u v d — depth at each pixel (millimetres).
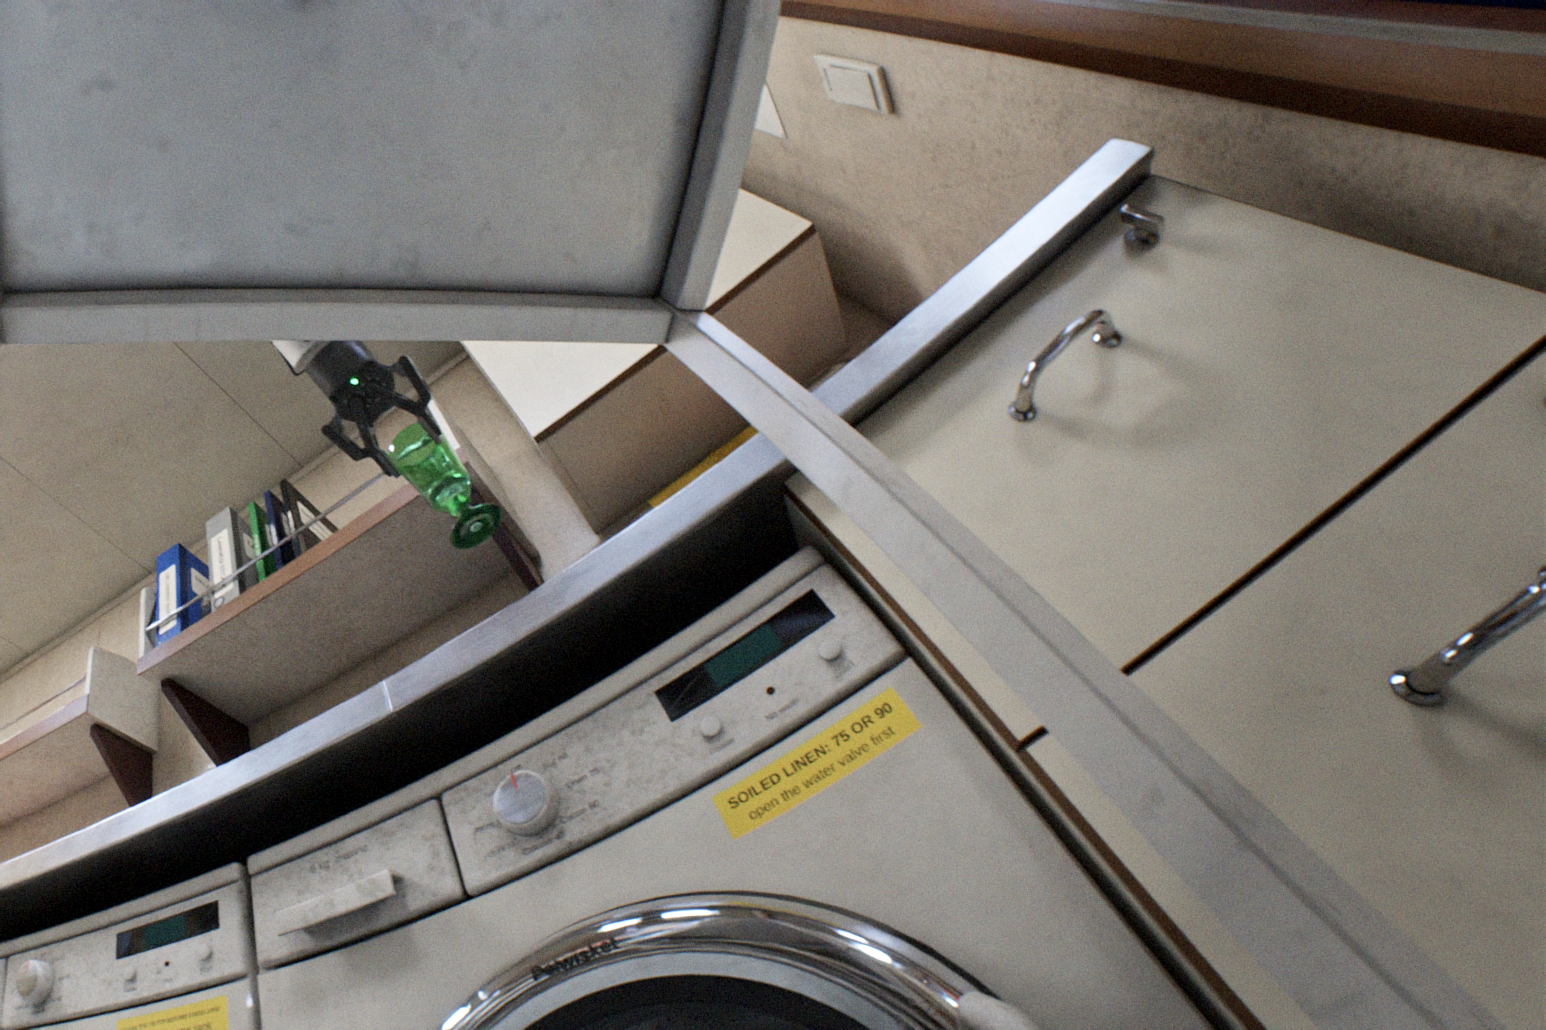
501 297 407
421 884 536
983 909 258
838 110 813
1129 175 349
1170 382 291
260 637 1415
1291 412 226
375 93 354
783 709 420
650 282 414
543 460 1471
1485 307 159
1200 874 107
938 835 299
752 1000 304
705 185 361
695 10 324
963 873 276
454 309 396
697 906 356
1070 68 422
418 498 1241
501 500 1297
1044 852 249
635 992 351
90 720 1648
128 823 752
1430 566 152
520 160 374
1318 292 231
